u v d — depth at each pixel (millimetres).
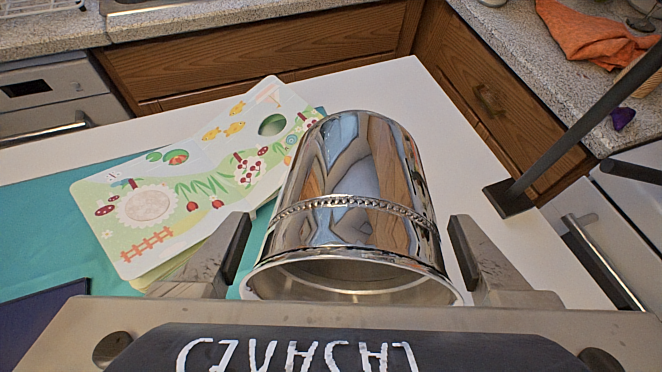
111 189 447
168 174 480
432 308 60
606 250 596
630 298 518
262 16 770
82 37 676
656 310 541
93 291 430
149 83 841
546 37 722
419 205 104
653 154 559
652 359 52
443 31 960
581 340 55
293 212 102
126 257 392
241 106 548
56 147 553
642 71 302
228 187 485
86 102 815
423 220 101
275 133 540
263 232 484
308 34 882
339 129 123
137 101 893
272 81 561
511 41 709
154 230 421
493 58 782
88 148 554
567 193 640
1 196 499
